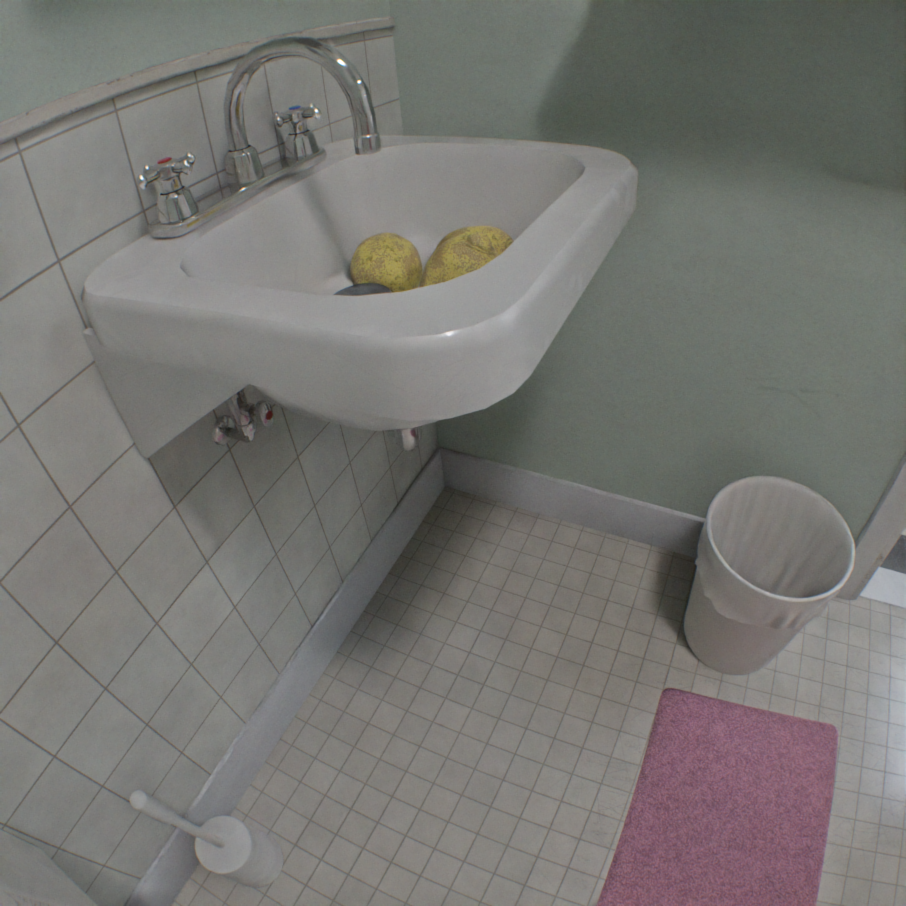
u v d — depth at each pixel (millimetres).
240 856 686
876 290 706
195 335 374
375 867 792
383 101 794
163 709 687
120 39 394
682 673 1015
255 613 849
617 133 738
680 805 827
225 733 828
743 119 647
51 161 385
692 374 948
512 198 655
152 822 685
